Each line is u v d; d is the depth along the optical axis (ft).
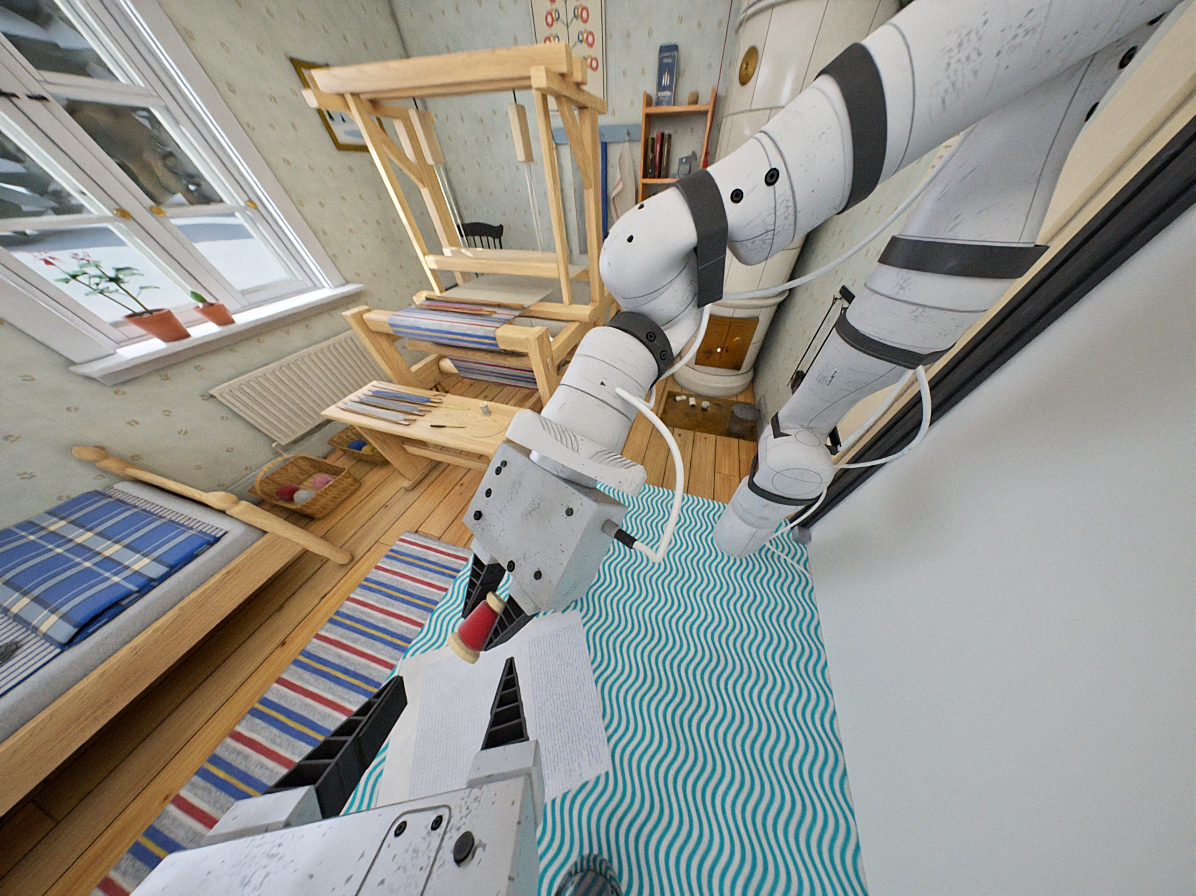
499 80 3.110
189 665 3.490
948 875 0.812
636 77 5.430
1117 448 0.682
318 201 5.194
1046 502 0.785
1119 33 0.388
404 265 6.896
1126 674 0.599
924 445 1.211
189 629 2.944
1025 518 0.823
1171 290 0.655
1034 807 0.682
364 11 5.279
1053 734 0.679
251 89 4.242
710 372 7.124
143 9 3.355
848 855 1.077
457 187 7.652
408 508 5.097
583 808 1.161
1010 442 0.902
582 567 0.618
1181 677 0.540
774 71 3.737
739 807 1.160
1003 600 0.830
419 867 0.272
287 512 5.059
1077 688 0.659
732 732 1.314
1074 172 1.551
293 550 3.670
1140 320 0.691
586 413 0.616
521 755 0.380
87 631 2.457
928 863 0.864
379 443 4.635
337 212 5.484
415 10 5.598
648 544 1.978
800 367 4.876
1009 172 0.581
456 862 0.273
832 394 1.049
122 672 2.602
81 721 2.451
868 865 1.042
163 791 2.777
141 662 2.693
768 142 0.506
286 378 5.111
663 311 0.692
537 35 5.375
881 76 0.424
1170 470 0.603
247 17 4.084
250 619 3.845
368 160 5.791
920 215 0.677
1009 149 0.574
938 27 0.398
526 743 0.394
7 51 2.881
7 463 3.172
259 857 0.284
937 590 1.021
